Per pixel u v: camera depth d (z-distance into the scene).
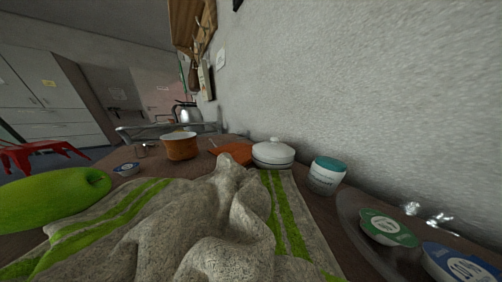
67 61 1.611
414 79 0.128
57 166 1.399
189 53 0.965
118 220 0.122
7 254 0.096
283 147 0.211
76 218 0.116
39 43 1.552
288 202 0.149
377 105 0.157
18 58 1.321
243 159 0.270
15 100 1.416
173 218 0.102
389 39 0.137
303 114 0.254
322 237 0.110
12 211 0.092
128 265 0.078
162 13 1.360
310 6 0.197
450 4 0.104
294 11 0.221
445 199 0.129
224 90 0.617
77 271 0.082
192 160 0.273
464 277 0.073
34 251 0.090
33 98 1.475
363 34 0.153
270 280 0.051
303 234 0.111
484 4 0.094
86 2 1.232
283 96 0.289
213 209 0.130
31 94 1.456
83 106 1.721
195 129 0.675
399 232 0.099
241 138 0.475
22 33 1.468
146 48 2.092
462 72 0.107
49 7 1.304
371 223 0.107
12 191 0.096
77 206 0.117
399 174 0.154
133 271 0.079
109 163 0.252
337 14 0.170
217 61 0.606
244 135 0.532
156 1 1.207
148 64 2.191
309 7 0.199
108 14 1.389
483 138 0.105
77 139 1.828
